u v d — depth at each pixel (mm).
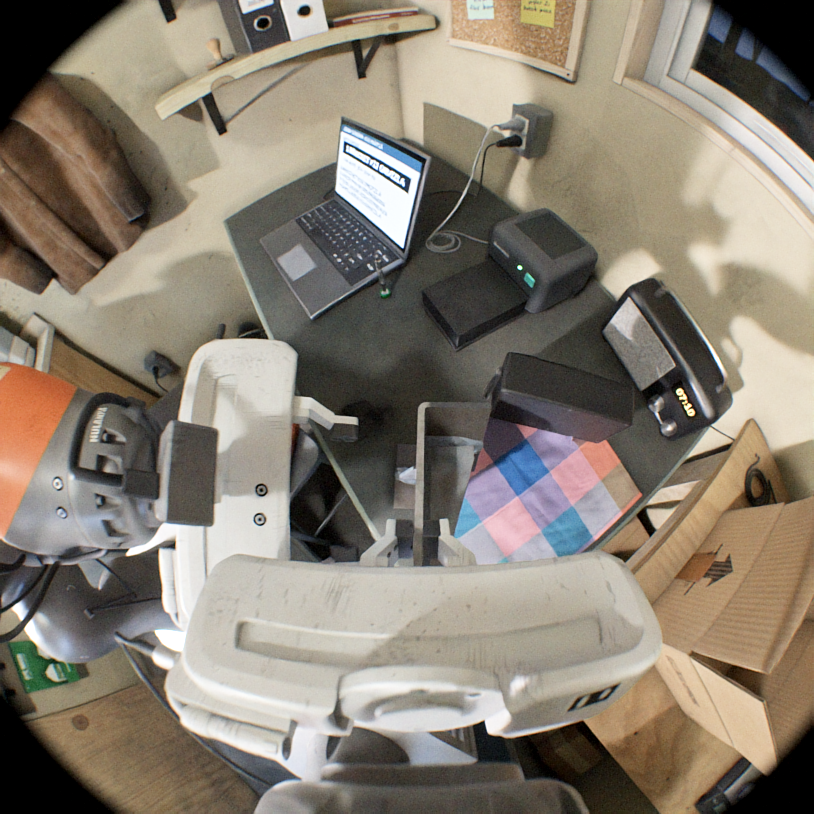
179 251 754
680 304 367
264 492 180
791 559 149
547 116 407
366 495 497
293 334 597
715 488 354
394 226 586
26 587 179
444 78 527
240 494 175
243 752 824
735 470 357
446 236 651
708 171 249
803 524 161
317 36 318
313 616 107
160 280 781
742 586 196
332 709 72
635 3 114
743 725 93
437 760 433
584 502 471
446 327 551
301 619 105
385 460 513
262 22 283
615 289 585
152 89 309
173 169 534
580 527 459
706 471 455
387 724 89
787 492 328
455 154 734
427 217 681
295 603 112
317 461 776
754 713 79
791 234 183
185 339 1043
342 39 346
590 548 447
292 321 608
